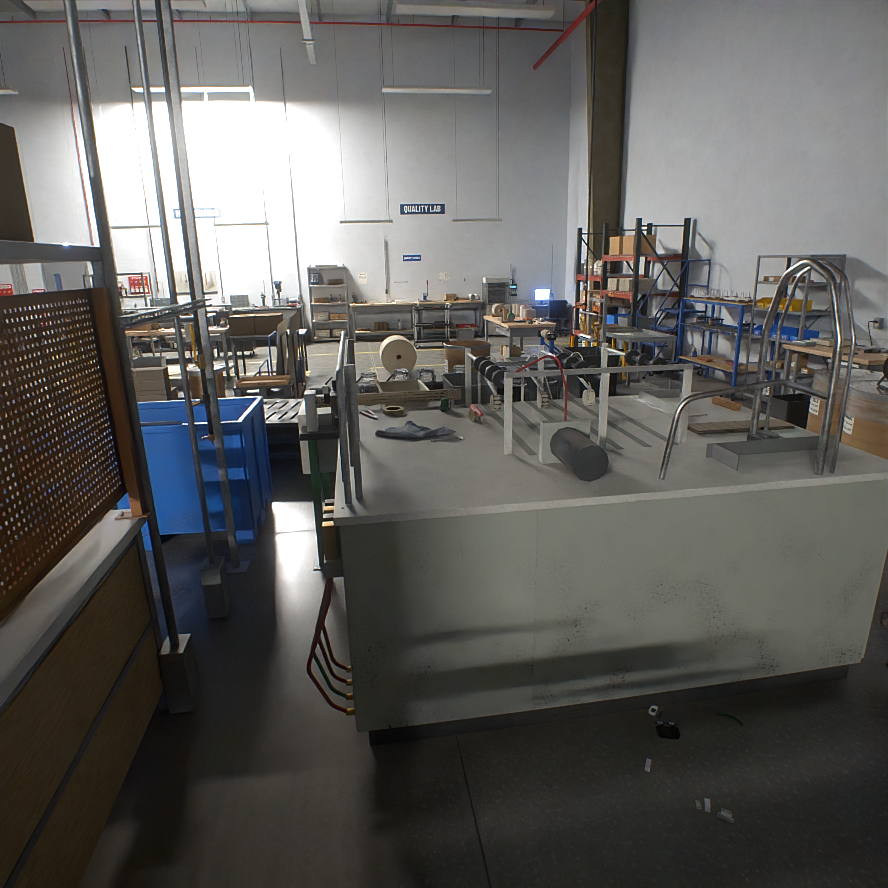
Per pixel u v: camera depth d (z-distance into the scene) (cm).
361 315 1499.4
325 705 251.4
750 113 795.1
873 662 267.2
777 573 231.9
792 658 245.6
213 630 305.5
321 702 253.2
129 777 215.4
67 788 162.7
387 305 1489.3
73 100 1276.1
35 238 1340.2
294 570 365.4
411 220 1454.0
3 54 1231.4
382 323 1473.4
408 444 270.9
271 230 1412.8
